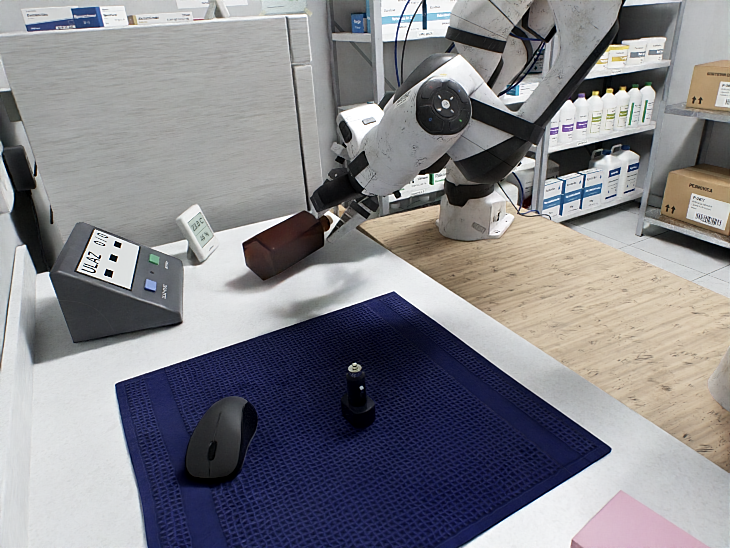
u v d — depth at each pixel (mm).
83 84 963
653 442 534
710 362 844
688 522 453
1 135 1201
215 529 469
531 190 3210
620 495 469
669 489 483
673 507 466
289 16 1095
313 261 961
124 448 568
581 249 1240
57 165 991
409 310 785
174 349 732
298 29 1111
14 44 894
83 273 730
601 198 3307
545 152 2883
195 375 672
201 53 1039
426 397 610
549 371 644
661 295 1035
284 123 1172
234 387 646
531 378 634
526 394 605
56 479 535
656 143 2885
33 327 792
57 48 925
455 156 704
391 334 730
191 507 491
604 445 531
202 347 733
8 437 507
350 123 718
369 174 701
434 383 632
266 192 1212
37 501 511
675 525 440
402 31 2227
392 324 753
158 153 1069
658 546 424
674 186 2962
